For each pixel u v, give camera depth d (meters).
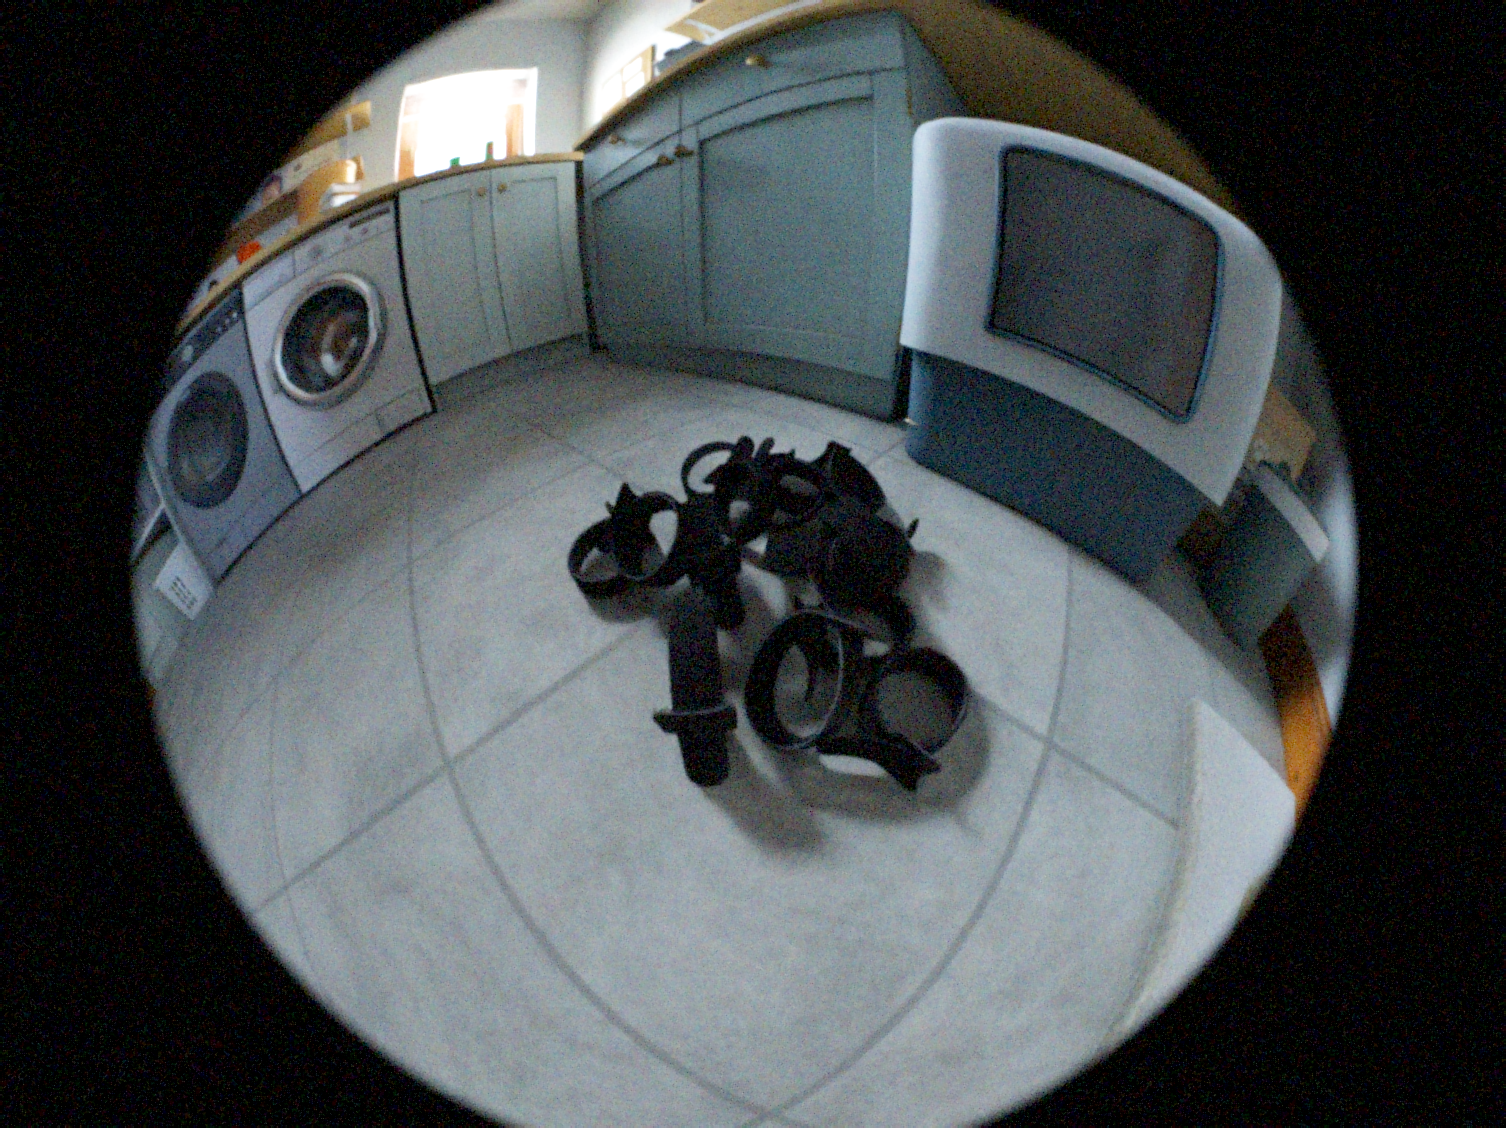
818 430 0.444
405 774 0.117
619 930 0.085
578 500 0.322
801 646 0.197
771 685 0.174
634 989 0.063
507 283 0.747
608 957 0.074
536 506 0.319
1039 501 0.280
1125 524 0.207
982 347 0.231
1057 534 0.282
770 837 0.123
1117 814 0.086
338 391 0.473
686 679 0.133
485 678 0.176
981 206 0.143
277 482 0.391
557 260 0.823
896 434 0.447
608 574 0.245
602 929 0.084
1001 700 0.162
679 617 0.150
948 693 0.168
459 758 0.134
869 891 0.099
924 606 0.219
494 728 0.152
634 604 0.224
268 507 0.377
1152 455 0.155
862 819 0.126
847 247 0.339
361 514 0.350
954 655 0.189
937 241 0.195
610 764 0.146
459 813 0.111
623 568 0.208
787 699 0.175
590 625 0.211
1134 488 0.185
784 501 0.291
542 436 0.473
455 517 0.314
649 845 0.118
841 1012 0.054
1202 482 0.111
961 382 0.277
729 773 0.146
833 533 0.209
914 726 0.158
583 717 0.164
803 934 0.087
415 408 0.759
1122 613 0.196
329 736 0.111
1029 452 0.263
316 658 0.155
